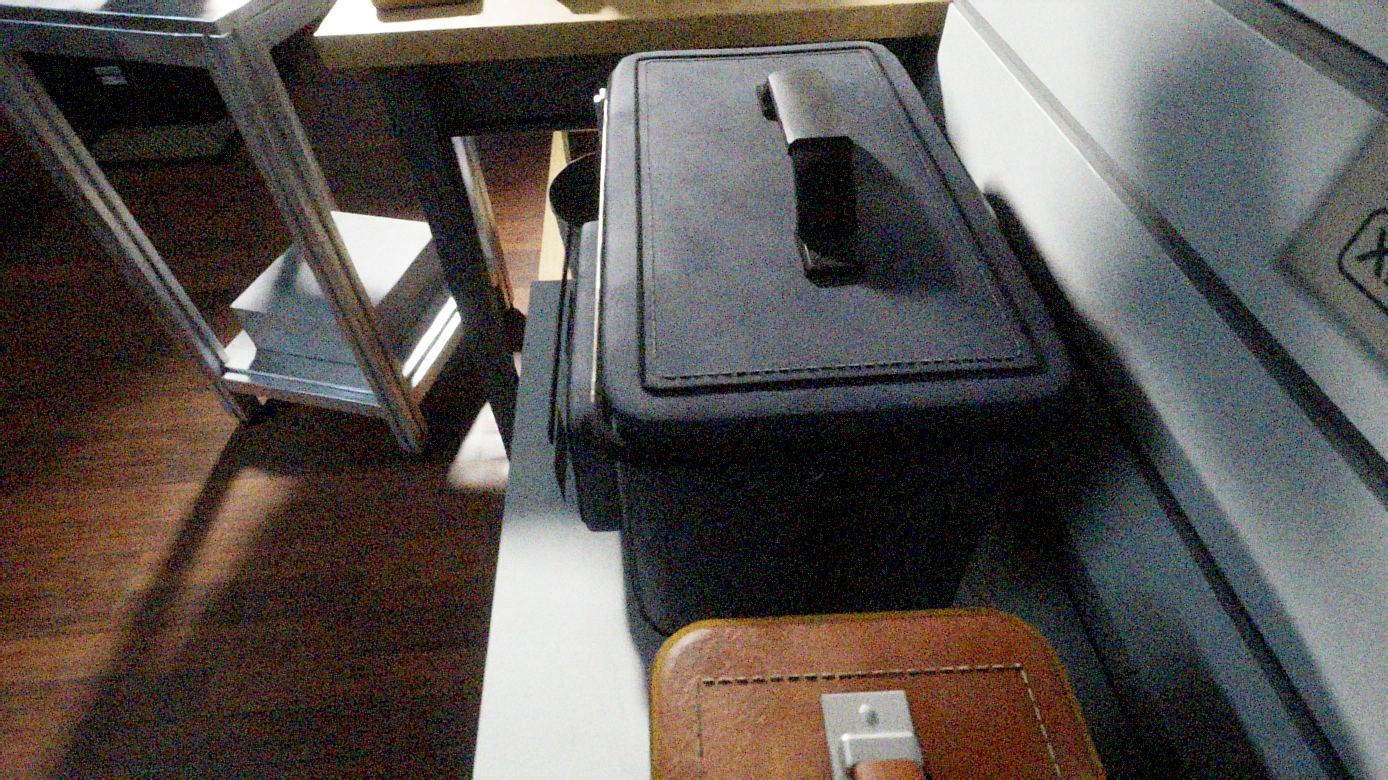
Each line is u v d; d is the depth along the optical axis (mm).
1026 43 472
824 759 246
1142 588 393
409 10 638
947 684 262
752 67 529
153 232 1806
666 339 333
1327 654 283
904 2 623
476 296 857
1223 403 327
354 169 1987
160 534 1207
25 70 898
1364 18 251
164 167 2019
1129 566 403
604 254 401
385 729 987
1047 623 492
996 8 508
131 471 1298
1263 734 317
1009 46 512
